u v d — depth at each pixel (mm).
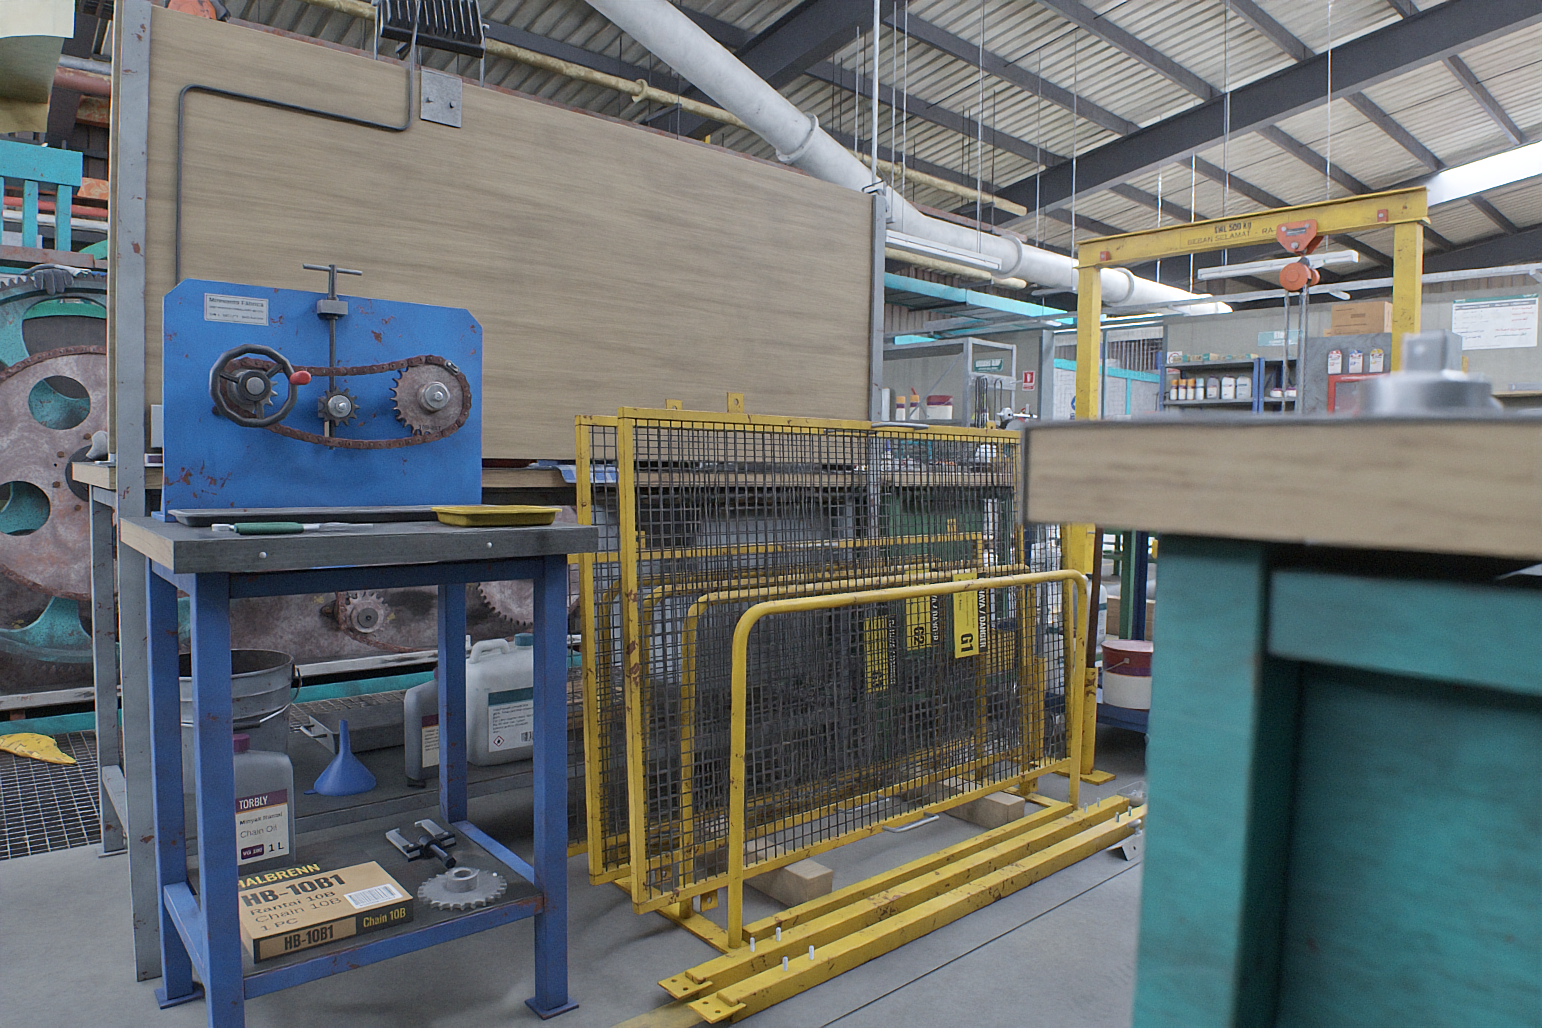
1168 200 13862
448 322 1652
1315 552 388
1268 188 13660
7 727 2825
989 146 11587
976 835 2306
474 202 1879
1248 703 327
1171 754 348
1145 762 2895
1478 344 7509
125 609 1515
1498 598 273
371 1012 1497
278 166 1641
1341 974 344
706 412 1825
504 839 2226
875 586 2139
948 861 2114
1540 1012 296
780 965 1610
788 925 1804
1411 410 307
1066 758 2611
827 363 2525
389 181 1768
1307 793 353
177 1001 1485
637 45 8759
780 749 2137
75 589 3042
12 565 2924
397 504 1611
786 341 2428
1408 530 264
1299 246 4814
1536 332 7202
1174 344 9482
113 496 1726
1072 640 2626
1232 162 12653
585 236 2043
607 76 7201
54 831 2153
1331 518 280
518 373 1960
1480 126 11913
